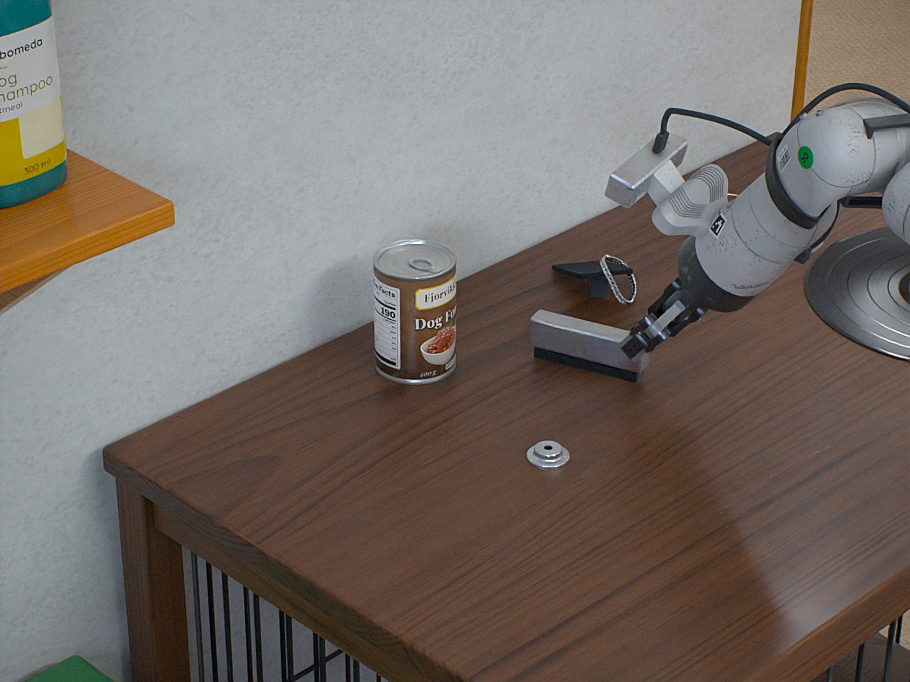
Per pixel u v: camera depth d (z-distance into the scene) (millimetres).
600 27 2185
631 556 1735
